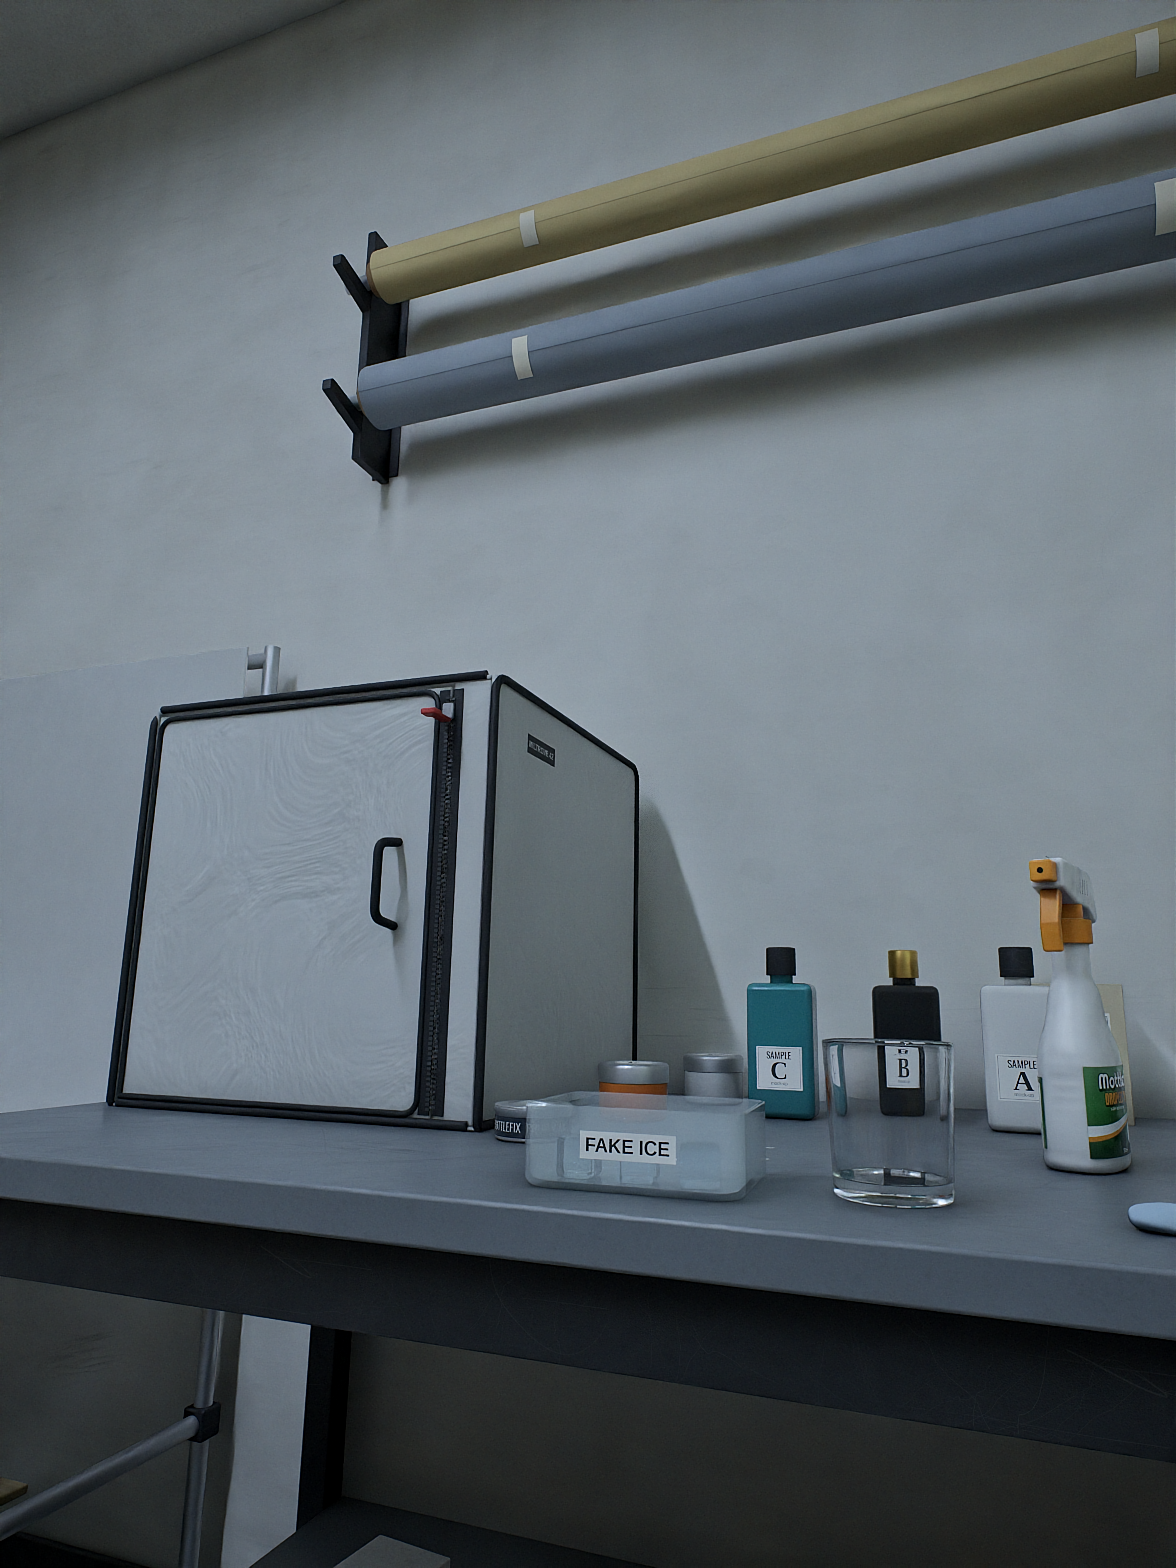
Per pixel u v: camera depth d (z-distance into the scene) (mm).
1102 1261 460
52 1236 711
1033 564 1250
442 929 913
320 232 1834
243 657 1564
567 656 1464
